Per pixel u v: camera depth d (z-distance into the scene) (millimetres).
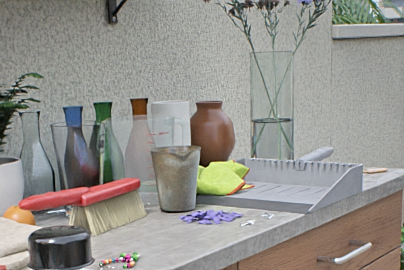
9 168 1215
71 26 1523
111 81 1633
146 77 1721
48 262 882
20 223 1089
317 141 2406
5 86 1291
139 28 1682
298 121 2294
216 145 1717
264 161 1517
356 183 1386
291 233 1222
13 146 1444
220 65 1941
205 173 1456
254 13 2034
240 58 2008
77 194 1144
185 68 1829
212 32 1897
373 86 2685
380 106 2753
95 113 1607
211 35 1895
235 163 1479
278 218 1228
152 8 1708
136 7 1666
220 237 1125
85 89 1575
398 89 2863
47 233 894
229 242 1094
